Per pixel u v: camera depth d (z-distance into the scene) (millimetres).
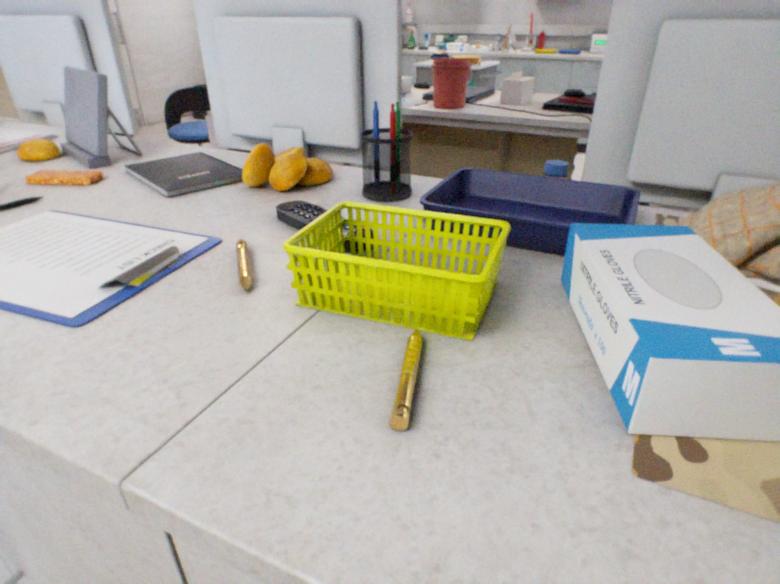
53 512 488
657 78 776
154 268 583
